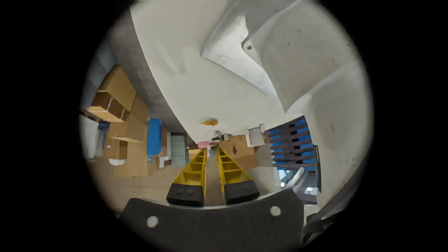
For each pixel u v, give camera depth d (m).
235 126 0.492
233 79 0.137
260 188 4.131
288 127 1.100
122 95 0.578
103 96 0.292
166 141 2.899
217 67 0.108
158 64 0.077
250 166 0.830
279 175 3.638
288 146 1.076
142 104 1.140
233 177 0.064
